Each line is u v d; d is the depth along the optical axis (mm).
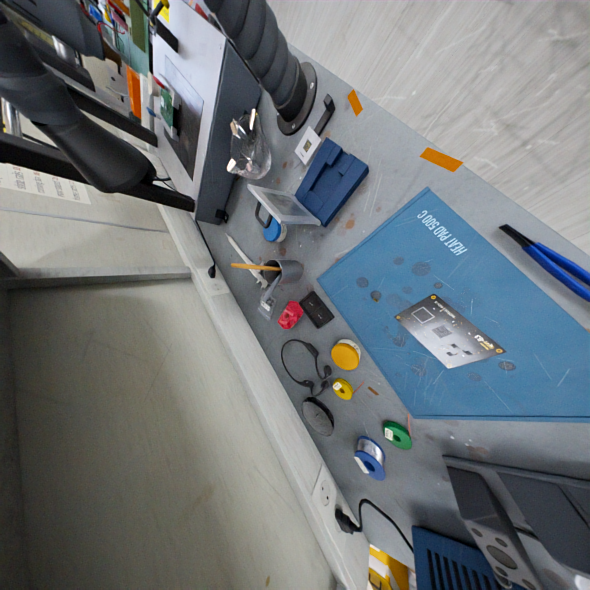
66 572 165
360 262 221
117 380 268
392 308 206
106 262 364
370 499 300
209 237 528
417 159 164
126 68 583
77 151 151
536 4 437
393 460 252
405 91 644
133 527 202
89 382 248
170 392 303
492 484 168
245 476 299
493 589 166
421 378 200
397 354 213
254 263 391
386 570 856
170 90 303
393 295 202
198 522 235
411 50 609
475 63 522
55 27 258
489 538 140
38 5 239
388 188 185
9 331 226
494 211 138
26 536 163
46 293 275
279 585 247
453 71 555
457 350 171
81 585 166
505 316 144
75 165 162
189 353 363
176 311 400
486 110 527
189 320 408
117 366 278
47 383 224
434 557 206
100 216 420
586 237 459
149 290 389
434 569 199
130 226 458
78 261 332
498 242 140
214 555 227
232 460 301
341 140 207
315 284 283
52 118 132
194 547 221
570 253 119
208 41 225
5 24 102
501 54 488
